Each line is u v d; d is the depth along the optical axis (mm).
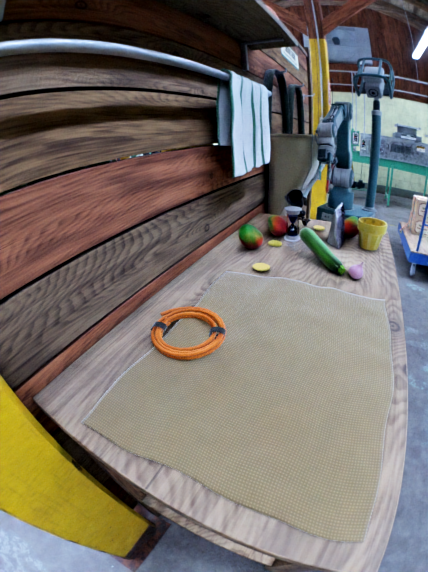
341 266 687
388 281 652
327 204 1423
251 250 875
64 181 397
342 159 1198
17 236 349
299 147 1027
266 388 414
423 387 1230
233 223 1024
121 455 329
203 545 762
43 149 344
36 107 304
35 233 376
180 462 318
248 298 634
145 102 495
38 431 358
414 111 4088
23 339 390
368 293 613
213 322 539
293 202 875
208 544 764
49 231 398
